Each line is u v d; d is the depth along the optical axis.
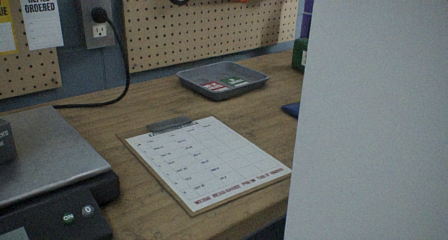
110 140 0.817
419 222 0.228
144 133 0.841
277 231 0.969
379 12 0.215
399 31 0.209
